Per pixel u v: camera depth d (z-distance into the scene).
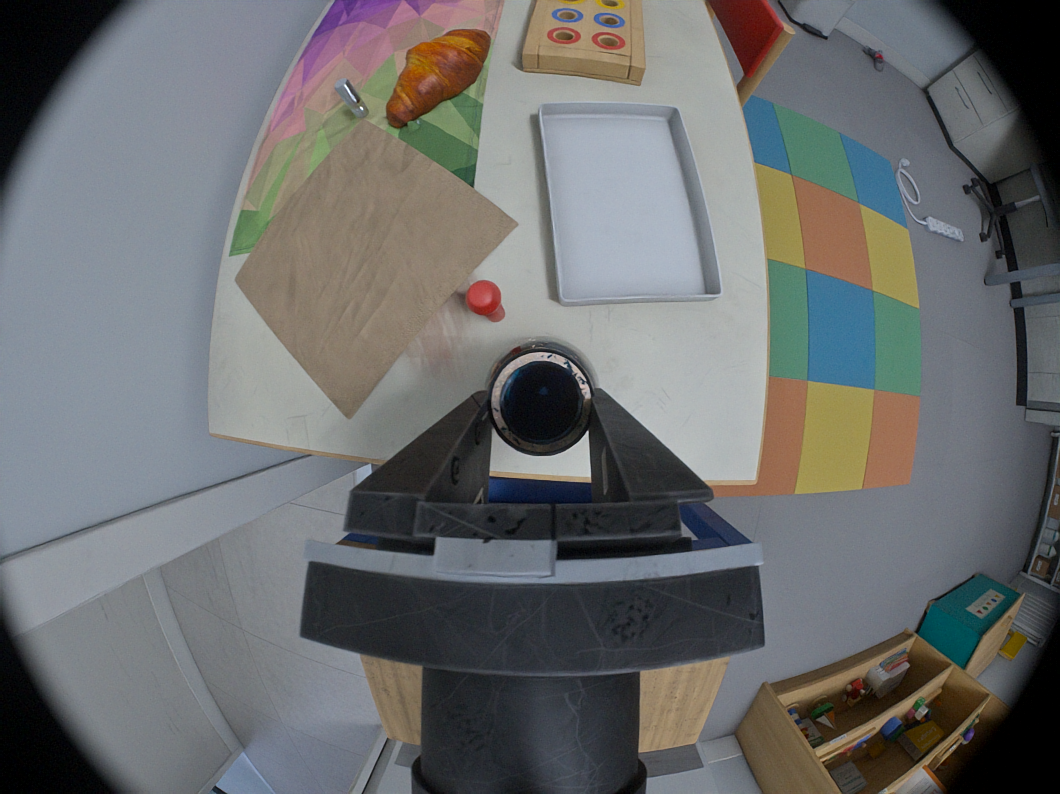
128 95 0.098
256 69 0.253
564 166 0.278
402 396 0.296
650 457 0.091
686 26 0.259
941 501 0.774
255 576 0.892
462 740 0.052
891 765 0.331
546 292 0.287
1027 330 0.584
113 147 0.115
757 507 0.813
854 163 0.728
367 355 0.294
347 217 0.288
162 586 0.920
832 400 0.783
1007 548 0.738
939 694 0.405
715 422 0.286
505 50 0.273
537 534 0.066
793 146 0.743
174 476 0.277
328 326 0.295
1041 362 0.491
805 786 0.394
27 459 0.081
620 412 0.129
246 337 0.300
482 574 0.064
